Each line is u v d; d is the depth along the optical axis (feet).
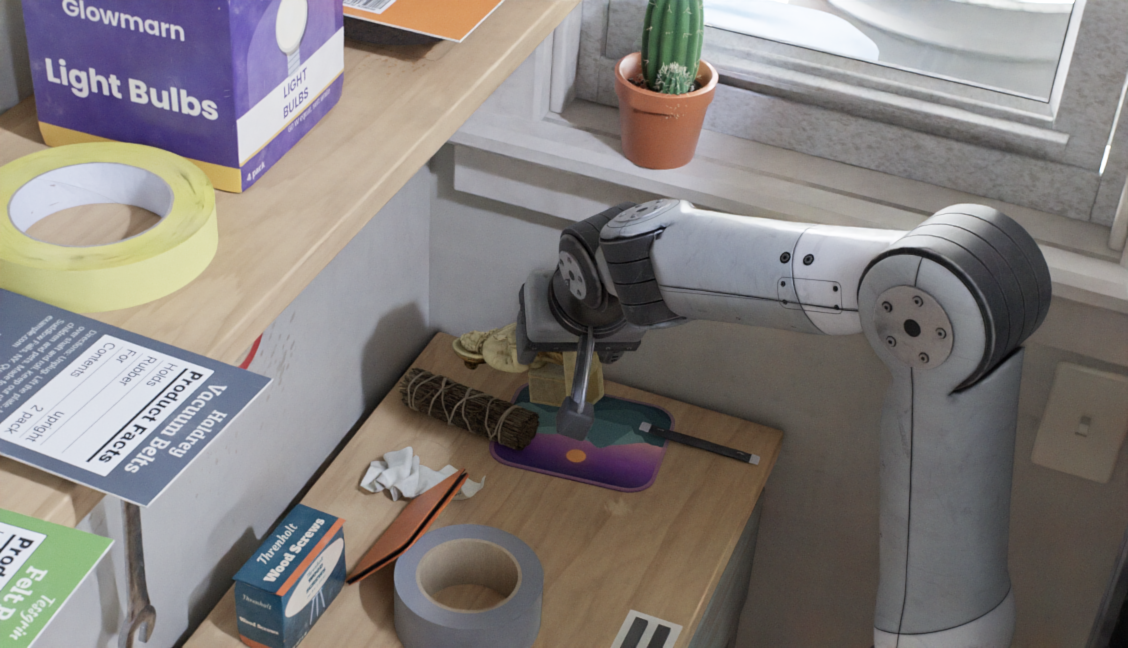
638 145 4.635
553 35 4.759
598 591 4.484
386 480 4.733
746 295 3.606
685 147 4.640
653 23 4.469
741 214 4.626
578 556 4.587
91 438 2.327
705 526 4.714
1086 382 4.655
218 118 2.832
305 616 4.249
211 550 4.413
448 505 4.722
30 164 2.805
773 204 4.584
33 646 3.702
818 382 5.020
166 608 4.258
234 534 4.519
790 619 5.583
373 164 3.023
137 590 3.845
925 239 3.272
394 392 5.116
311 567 4.199
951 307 3.212
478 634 4.147
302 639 4.277
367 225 4.802
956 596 3.583
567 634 4.352
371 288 4.952
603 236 3.859
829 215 4.544
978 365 3.256
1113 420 4.688
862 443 5.080
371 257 4.891
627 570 4.555
